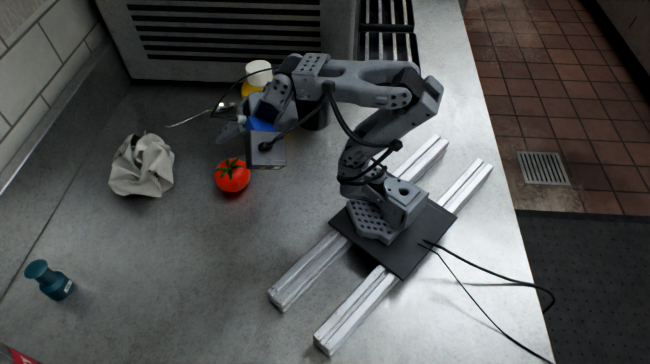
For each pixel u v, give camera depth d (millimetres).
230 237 617
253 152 453
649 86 2198
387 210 547
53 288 536
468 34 2603
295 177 691
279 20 709
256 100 518
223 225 630
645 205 1749
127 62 804
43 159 619
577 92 2231
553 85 2271
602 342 1377
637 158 1921
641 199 1769
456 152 726
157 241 613
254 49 758
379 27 939
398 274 537
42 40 636
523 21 2699
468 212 644
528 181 1832
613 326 1411
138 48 776
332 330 503
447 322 533
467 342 517
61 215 644
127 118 787
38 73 631
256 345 516
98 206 654
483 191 670
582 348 1365
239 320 536
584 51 2477
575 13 2761
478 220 634
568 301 1469
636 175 1855
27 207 593
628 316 1433
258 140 458
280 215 642
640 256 1582
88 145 724
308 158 718
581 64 2394
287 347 514
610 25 2560
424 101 410
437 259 592
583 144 1981
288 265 587
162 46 767
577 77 2315
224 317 539
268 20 710
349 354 509
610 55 2450
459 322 533
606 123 2074
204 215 642
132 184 676
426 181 684
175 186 680
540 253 1592
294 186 679
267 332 526
